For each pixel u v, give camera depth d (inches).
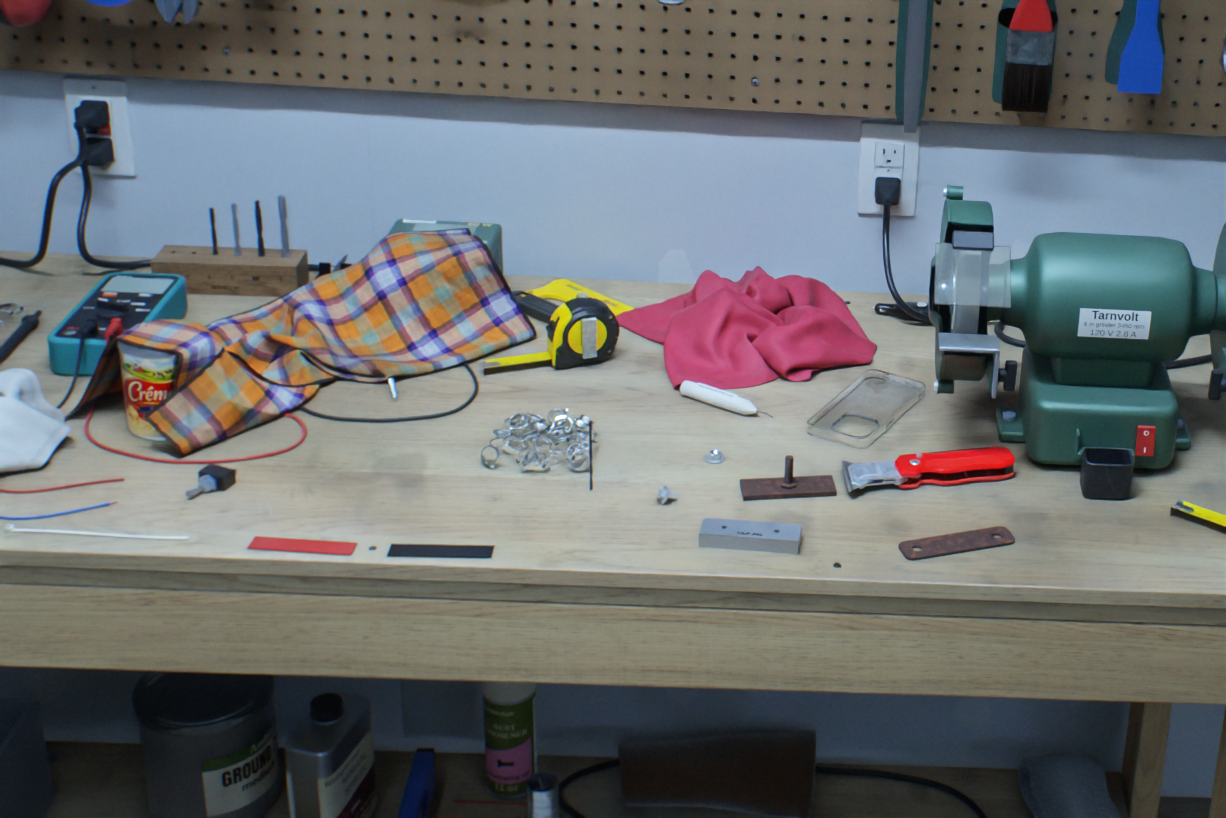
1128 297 70.88
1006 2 81.53
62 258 83.60
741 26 81.37
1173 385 80.32
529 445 71.37
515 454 70.10
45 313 78.49
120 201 84.16
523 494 68.05
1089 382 73.02
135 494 66.07
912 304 84.55
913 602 65.12
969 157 85.38
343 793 86.77
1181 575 66.38
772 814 92.34
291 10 80.08
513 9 80.56
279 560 63.08
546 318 81.07
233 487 66.99
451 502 67.17
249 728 87.43
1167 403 72.18
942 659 66.14
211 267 80.83
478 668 65.30
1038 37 79.93
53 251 84.95
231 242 85.21
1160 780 94.03
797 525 66.48
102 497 65.72
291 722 95.83
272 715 89.49
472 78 81.69
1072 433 71.87
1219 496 71.79
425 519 66.00
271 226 85.00
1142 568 66.61
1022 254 87.43
